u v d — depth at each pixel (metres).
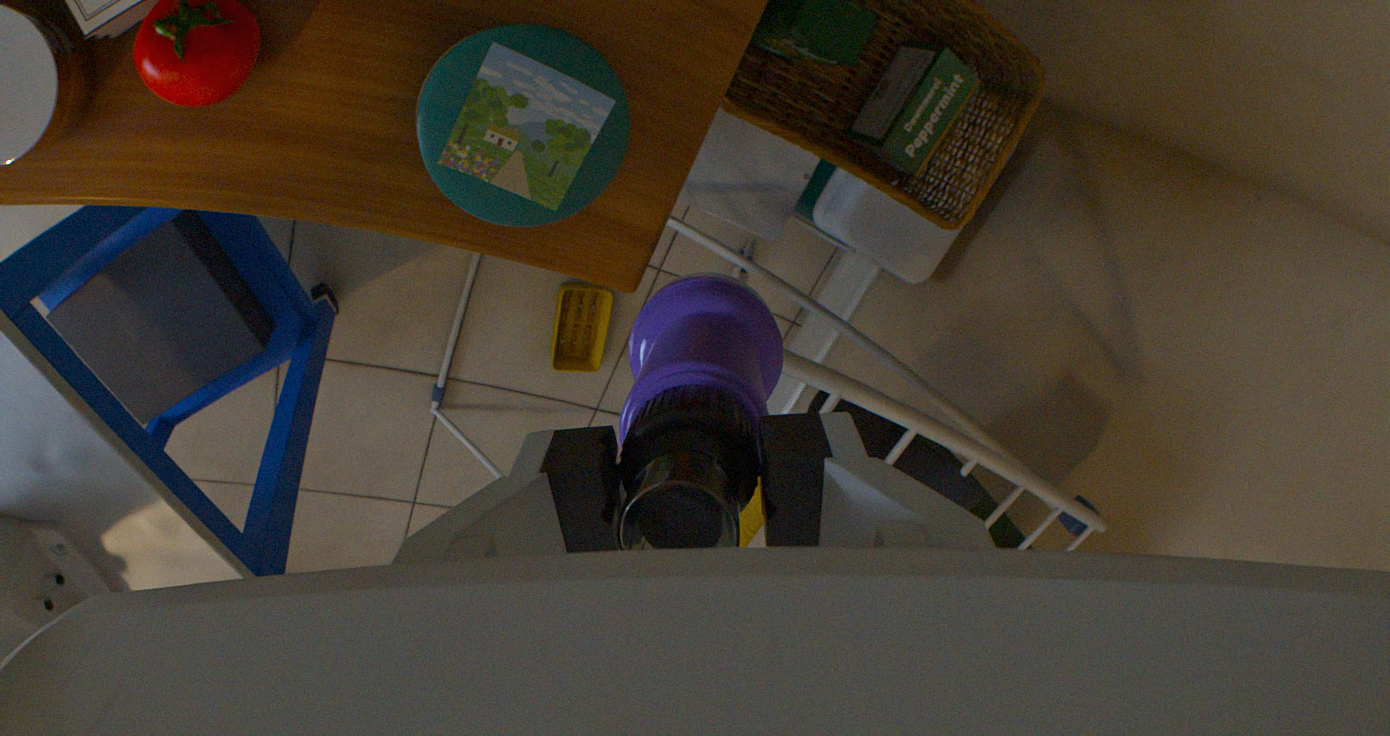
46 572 0.454
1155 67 0.307
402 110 0.239
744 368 0.108
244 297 0.814
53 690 0.073
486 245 0.307
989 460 0.402
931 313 0.894
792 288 0.642
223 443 1.290
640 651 0.051
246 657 0.064
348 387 1.236
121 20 0.158
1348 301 0.283
